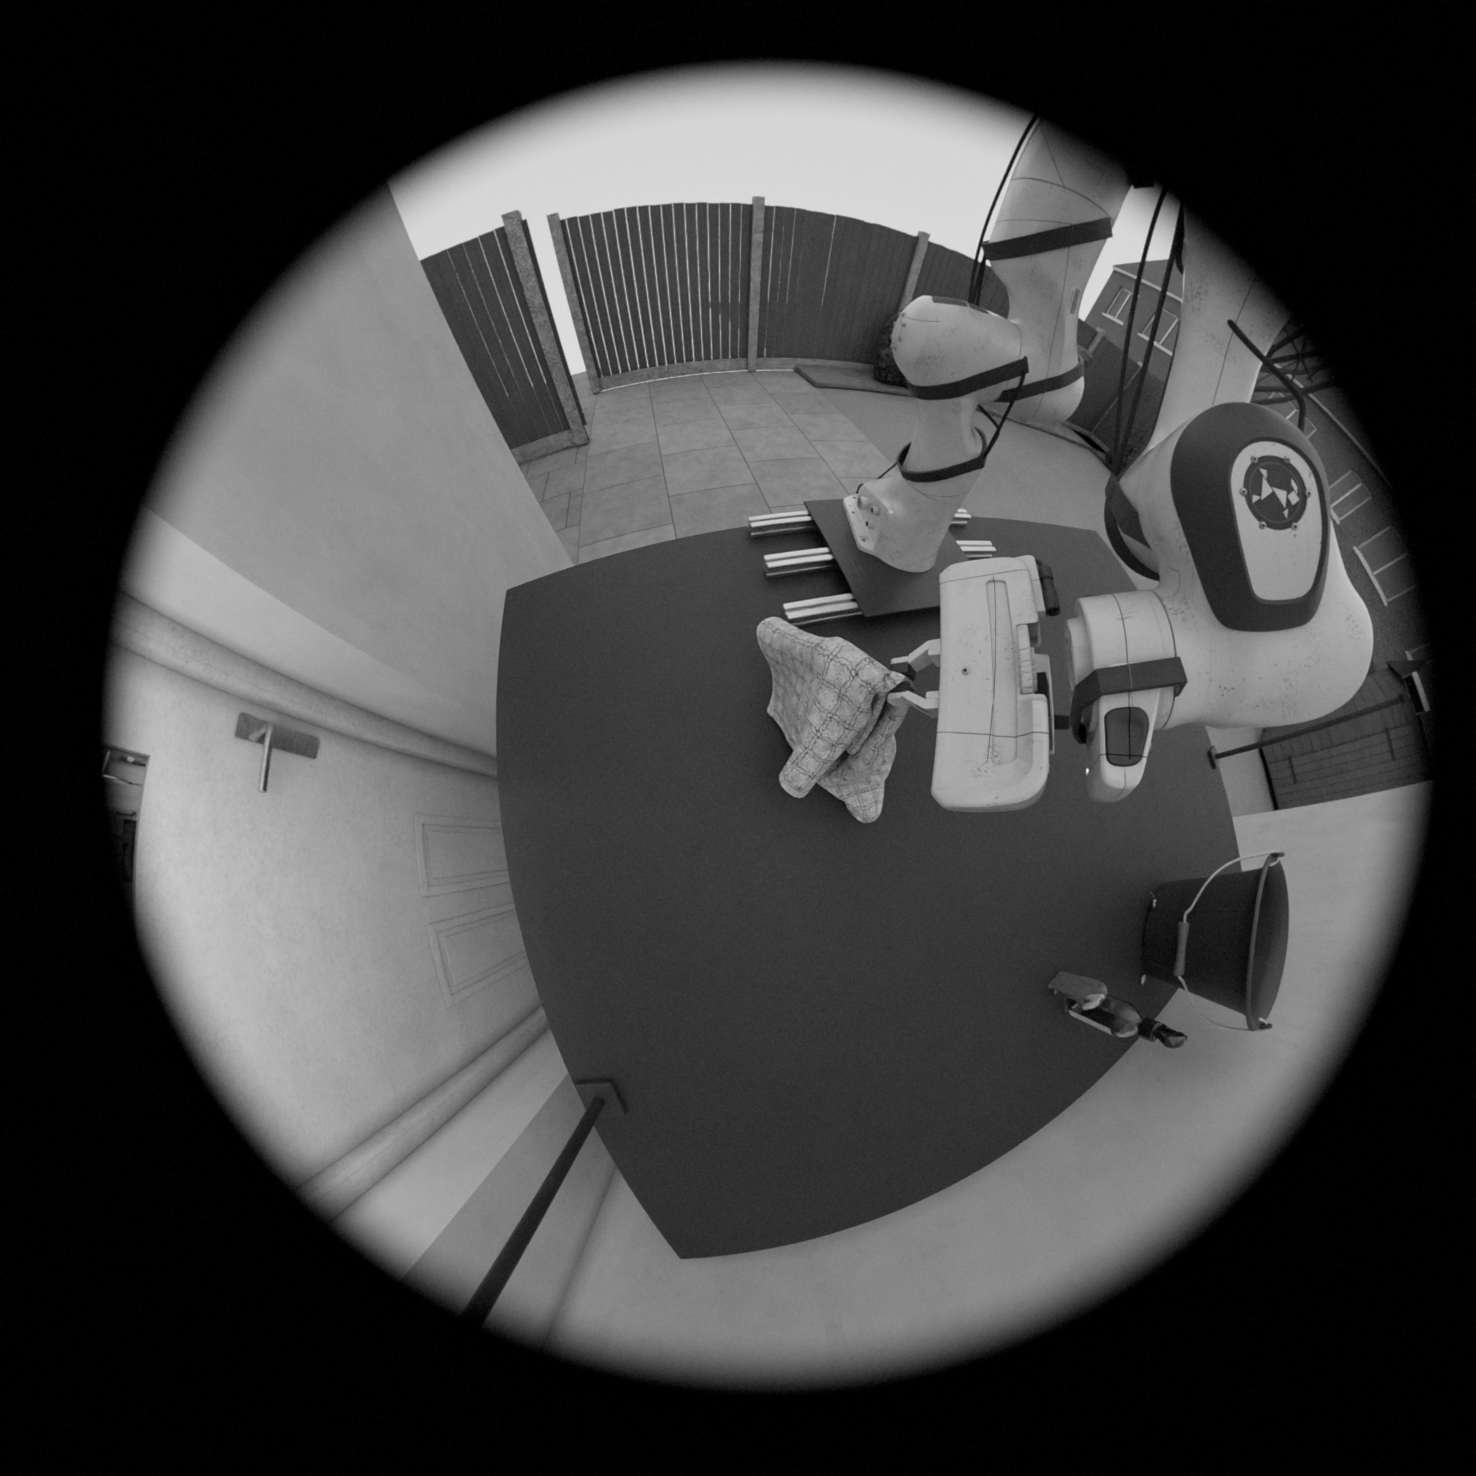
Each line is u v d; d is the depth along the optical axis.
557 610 0.485
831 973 0.354
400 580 0.415
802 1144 0.264
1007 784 0.161
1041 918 0.382
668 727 0.438
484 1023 0.508
